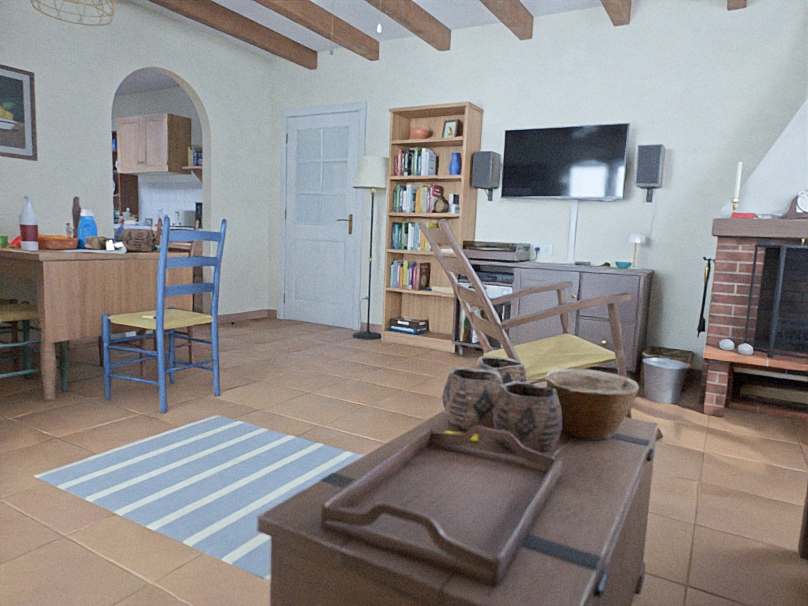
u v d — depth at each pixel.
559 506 1.004
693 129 3.771
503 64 4.394
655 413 3.100
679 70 3.783
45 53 3.799
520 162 4.212
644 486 1.332
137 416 2.685
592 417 1.309
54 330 2.732
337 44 5.058
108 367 2.877
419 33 4.257
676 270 3.897
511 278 4.069
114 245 3.232
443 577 0.780
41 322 2.801
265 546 1.625
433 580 0.772
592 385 1.486
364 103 5.062
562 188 4.071
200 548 1.603
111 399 2.926
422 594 0.771
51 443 2.316
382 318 4.816
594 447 1.302
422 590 0.770
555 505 1.007
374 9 4.232
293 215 5.616
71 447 2.285
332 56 5.209
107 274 2.937
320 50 5.247
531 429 1.213
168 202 6.551
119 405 2.835
